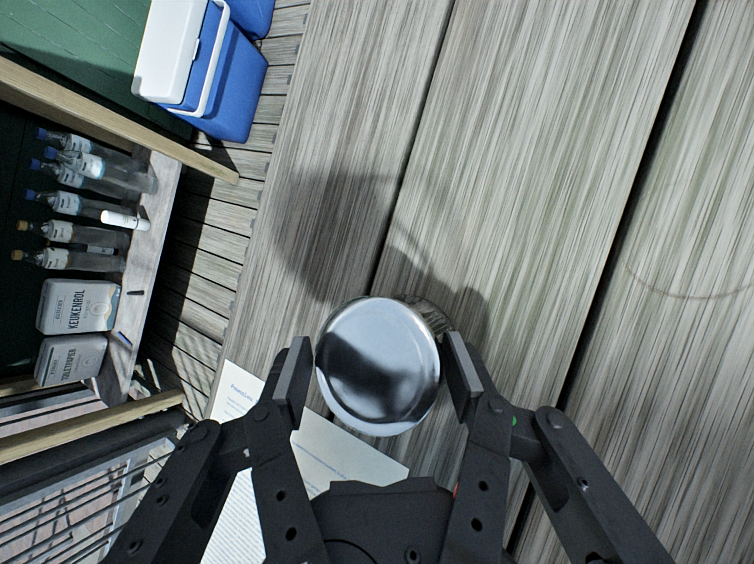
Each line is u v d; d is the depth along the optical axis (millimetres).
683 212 147
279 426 91
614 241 171
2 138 1028
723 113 143
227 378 277
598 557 74
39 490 940
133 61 1238
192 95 1094
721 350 139
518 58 184
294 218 254
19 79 737
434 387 117
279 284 257
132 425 1271
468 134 195
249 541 254
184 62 1038
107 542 1444
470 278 189
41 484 958
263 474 74
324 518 70
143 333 1626
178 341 1490
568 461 81
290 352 121
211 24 1074
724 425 137
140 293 1195
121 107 1286
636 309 153
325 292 236
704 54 147
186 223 1520
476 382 107
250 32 1327
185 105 1090
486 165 189
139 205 1265
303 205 251
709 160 144
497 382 179
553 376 166
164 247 1587
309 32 260
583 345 167
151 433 1290
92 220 1309
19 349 1219
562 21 175
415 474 196
